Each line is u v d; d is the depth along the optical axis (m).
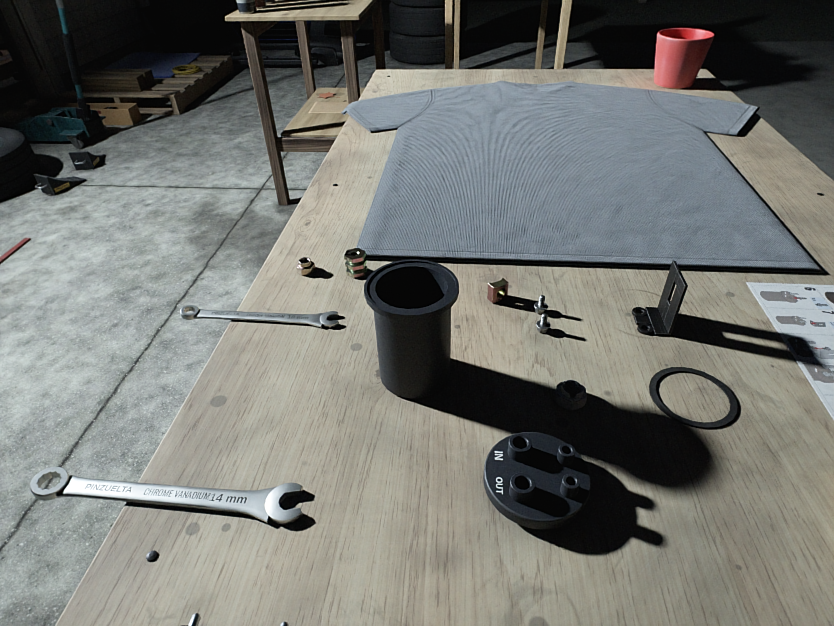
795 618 0.322
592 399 0.461
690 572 0.345
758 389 0.465
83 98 3.033
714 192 0.740
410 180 0.795
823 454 0.412
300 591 0.342
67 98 3.544
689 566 0.348
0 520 1.273
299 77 4.117
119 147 3.097
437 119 0.994
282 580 0.348
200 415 0.458
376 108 1.051
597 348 0.510
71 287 2.015
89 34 4.137
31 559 1.197
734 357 0.496
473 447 0.425
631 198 0.733
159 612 0.335
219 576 0.351
